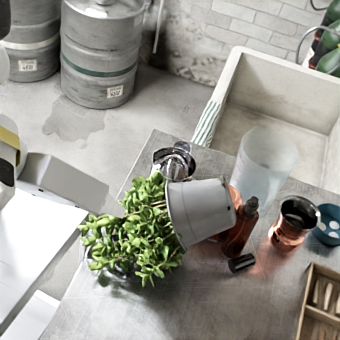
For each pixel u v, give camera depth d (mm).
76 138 2345
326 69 1746
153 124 2506
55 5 2362
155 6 2572
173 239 804
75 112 2466
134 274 880
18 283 929
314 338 850
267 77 1661
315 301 886
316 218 918
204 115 1362
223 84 1482
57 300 1778
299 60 2522
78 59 2310
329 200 1088
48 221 1035
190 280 891
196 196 797
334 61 1731
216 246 952
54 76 2629
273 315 872
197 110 2642
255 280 915
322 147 1705
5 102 2429
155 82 2744
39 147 2266
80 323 802
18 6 2232
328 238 980
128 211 835
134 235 813
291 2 2333
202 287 885
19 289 921
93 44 2225
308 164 1633
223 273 913
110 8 2251
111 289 852
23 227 1014
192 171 961
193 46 2663
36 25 2335
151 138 1124
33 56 2450
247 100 1749
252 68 1656
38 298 1505
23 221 1024
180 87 2753
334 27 1908
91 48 2243
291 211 958
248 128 1706
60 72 2660
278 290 909
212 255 936
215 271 913
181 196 801
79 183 536
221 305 868
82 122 2426
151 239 846
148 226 796
